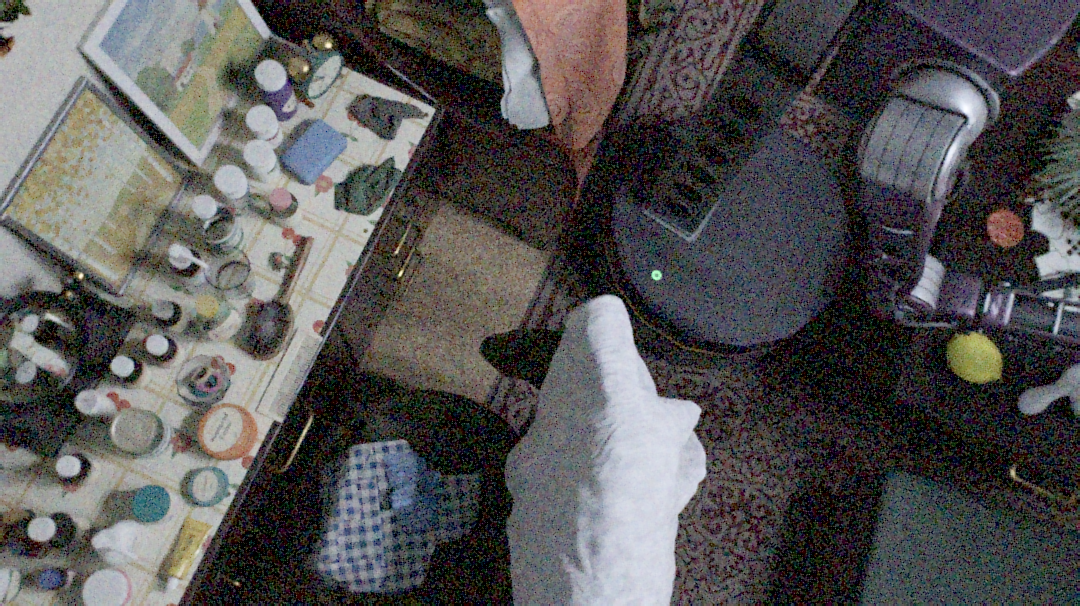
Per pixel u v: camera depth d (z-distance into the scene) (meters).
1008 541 1.707
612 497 1.169
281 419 1.502
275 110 1.592
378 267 1.759
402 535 1.495
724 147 1.598
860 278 2.266
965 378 1.557
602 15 1.425
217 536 1.453
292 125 1.638
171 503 1.426
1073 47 1.785
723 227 1.986
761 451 2.133
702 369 2.170
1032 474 2.022
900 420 2.183
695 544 2.066
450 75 1.808
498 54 1.659
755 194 2.012
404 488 1.480
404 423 1.558
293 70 1.538
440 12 1.655
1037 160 1.715
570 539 1.191
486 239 2.209
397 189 1.627
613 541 1.161
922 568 1.678
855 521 1.817
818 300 1.963
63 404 1.464
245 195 1.556
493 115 1.753
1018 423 1.580
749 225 1.992
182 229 1.572
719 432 2.136
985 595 1.675
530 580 1.263
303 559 1.559
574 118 1.599
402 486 1.482
